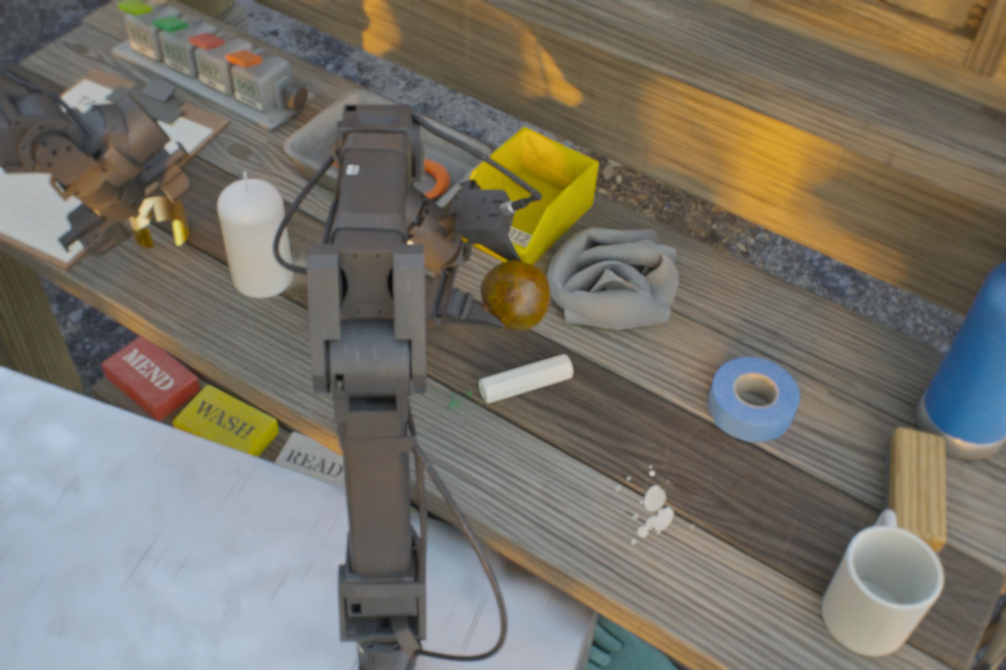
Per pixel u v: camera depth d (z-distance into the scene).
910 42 1.095
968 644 1.028
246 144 1.451
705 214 2.608
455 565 1.149
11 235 1.321
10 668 1.061
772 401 1.191
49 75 1.531
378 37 1.554
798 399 1.169
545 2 1.202
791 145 1.276
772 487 1.132
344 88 1.534
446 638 1.096
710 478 1.137
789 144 1.277
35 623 1.092
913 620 0.966
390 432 0.869
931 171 1.067
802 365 1.239
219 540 1.158
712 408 1.181
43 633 1.085
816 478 1.148
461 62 1.493
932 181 1.073
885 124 1.066
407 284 0.806
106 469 1.210
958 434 1.135
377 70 2.925
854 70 1.142
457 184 1.354
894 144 1.071
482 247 1.335
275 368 1.211
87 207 1.241
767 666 1.007
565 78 1.406
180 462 1.219
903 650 1.022
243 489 1.200
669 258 1.288
